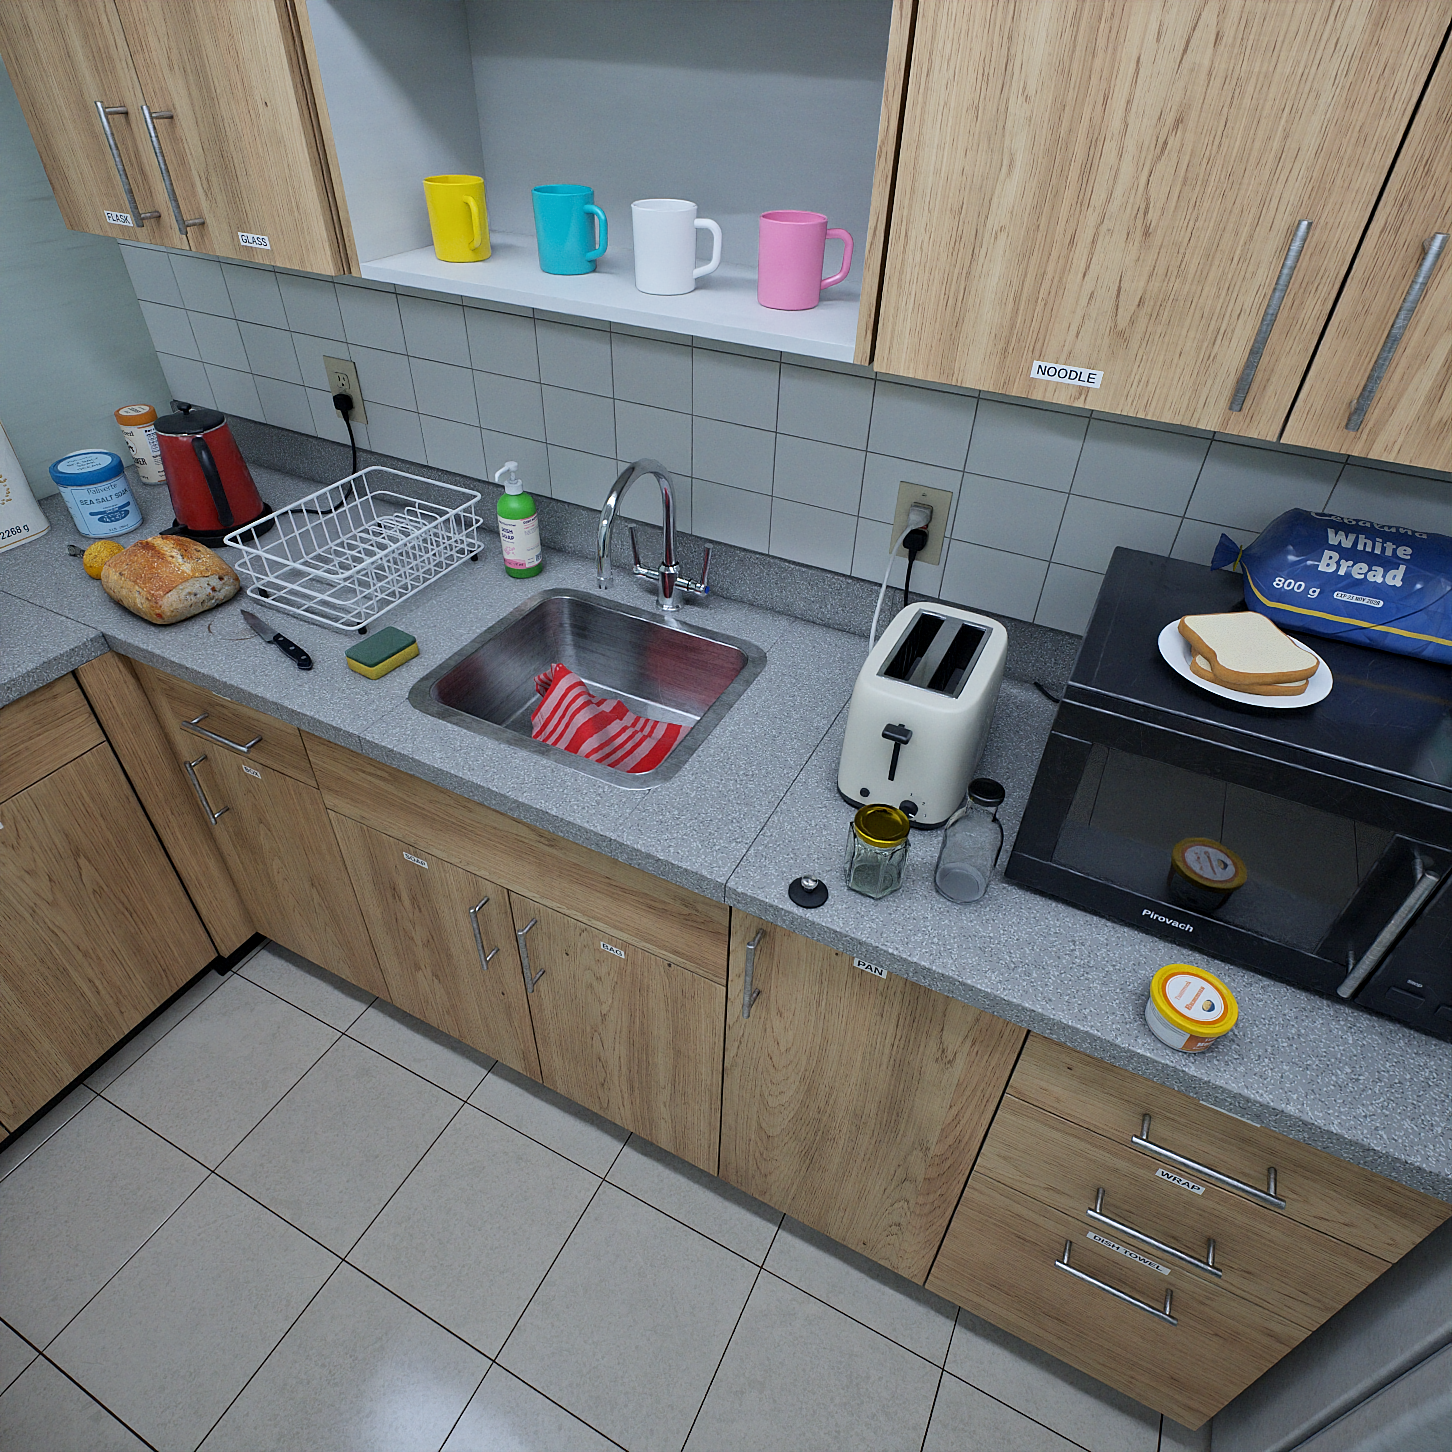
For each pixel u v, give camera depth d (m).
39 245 1.746
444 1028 1.822
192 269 1.809
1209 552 1.222
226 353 1.899
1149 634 1.031
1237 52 0.710
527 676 1.625
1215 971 1.020
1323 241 0.749
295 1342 1.494
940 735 1.087
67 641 1.477
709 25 1.144
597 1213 1.664
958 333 0.918
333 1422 1.412
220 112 1.185
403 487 1.862
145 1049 1.899
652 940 1.287
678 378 1.445
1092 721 0.932
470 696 1.494
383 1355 1.483
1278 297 0.751
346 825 1.528
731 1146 1.527
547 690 1.550
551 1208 1.669
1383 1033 0.963
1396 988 0.939
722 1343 1.508
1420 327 0.751
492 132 1.355
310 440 1.913
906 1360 1.495
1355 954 0.938
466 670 1.467
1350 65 0.686
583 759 1.275
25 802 1.494
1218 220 0.773
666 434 1.513
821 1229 1.544
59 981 1.647
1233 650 0.937
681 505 1.579
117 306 1.904
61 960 1.638
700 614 1.588
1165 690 0.946
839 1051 1.225
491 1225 1.644
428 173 1.301
